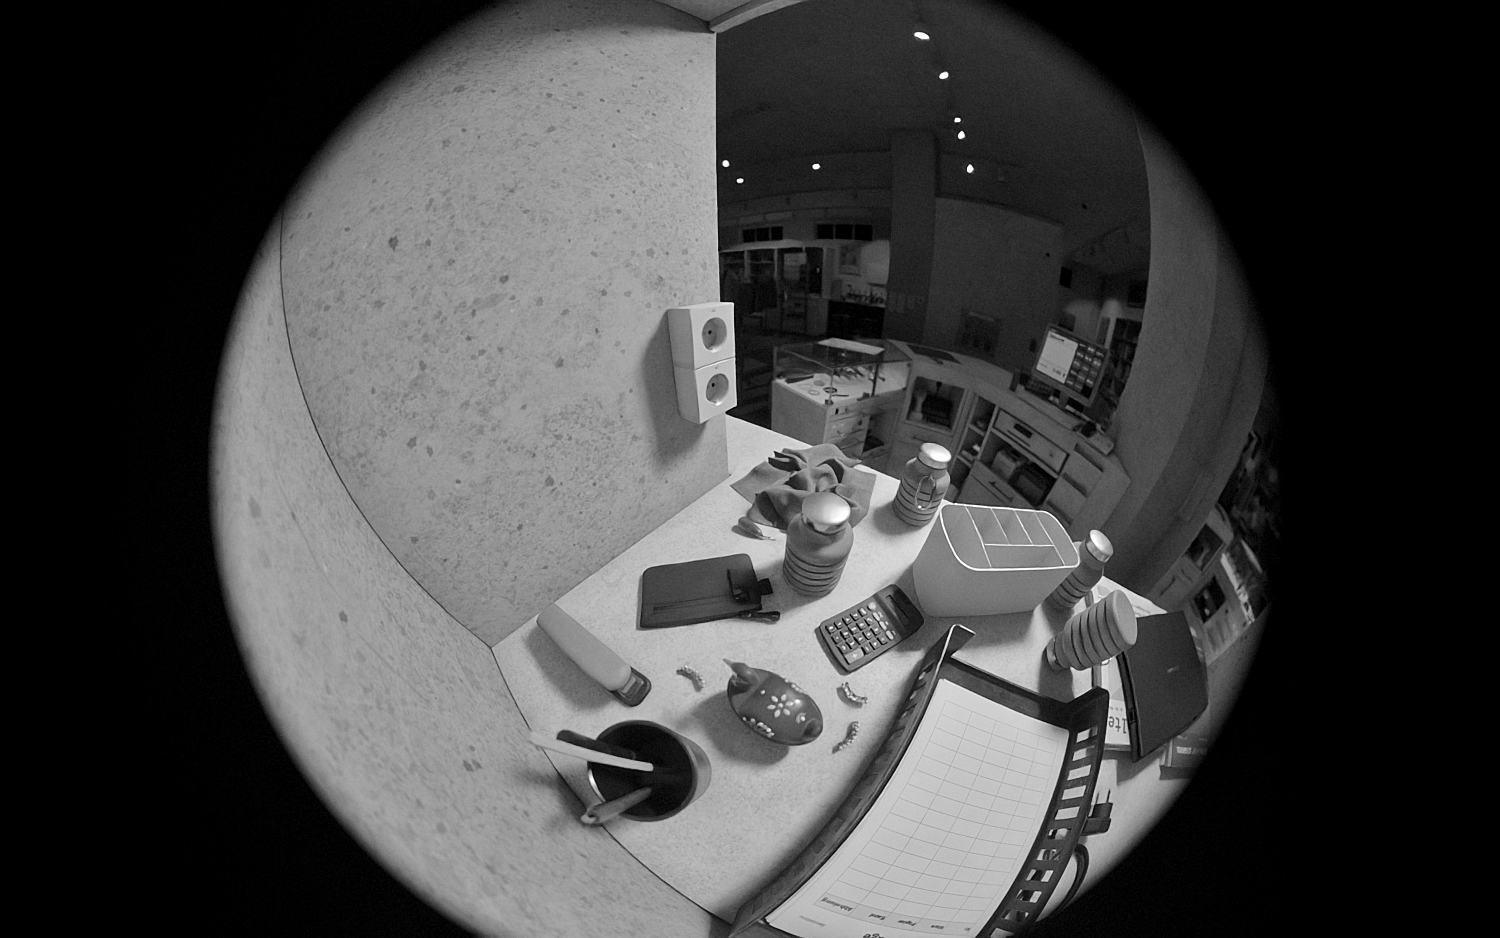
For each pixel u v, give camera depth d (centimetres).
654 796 15.3
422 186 5.9
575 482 30.5
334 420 7.7
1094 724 9.2
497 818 5.1
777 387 154.1
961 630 22.6
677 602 32.5
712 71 14.5
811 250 676.0
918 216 194.7
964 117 83.4
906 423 155.9
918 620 28.3
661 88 13.6
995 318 201.1
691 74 13.7
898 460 169.7
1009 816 7.7
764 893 7.0
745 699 21.3
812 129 177.3
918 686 21.4
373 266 6.3
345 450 9.1
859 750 19.2
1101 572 20.6
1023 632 25.2
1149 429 41.7
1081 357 73.2
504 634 26.8
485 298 16.0
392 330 10.3
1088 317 317.1
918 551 38.6
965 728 17.8
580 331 24.5
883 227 539.2
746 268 788.5
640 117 15.2
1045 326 169.1
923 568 32.3
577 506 31.7
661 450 39.3
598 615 31.4
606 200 19.3
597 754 11.3
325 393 6.3
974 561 27.0
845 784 16.5
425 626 14.3
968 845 7.0
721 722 22.4
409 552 15.9
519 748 14.2
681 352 33.1
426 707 7.9
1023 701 18.0
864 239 597.9
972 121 83.7
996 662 23.3
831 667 26.8
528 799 9.0
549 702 21.6
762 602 33.8
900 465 170.6
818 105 128.9
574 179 15.8
